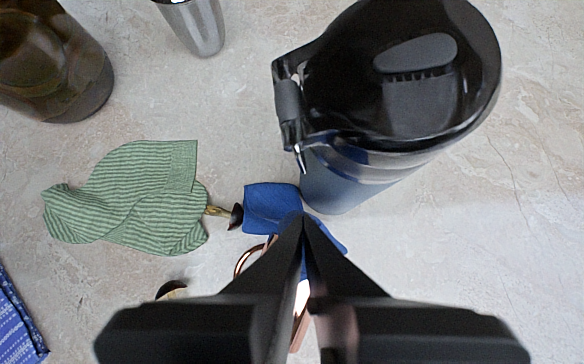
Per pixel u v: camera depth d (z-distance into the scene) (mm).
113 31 412
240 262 324
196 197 338
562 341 306
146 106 382
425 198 345
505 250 329
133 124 377
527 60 387
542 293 317
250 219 322
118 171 355
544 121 365
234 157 363
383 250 332
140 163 355
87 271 333
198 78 391
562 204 340
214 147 367
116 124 377
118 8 422
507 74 382
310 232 104
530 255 327
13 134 377
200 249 337
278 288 72
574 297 316
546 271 323
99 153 368
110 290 328
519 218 337
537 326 310
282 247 93
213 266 332
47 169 364
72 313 323
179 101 383
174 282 306
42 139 374
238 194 351
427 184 349
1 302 311
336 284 73
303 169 143
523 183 347
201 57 399
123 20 416
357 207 344
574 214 337
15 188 359
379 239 335
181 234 320
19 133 377
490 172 351
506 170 351
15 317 308
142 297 325
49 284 331
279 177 355
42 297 327
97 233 329
